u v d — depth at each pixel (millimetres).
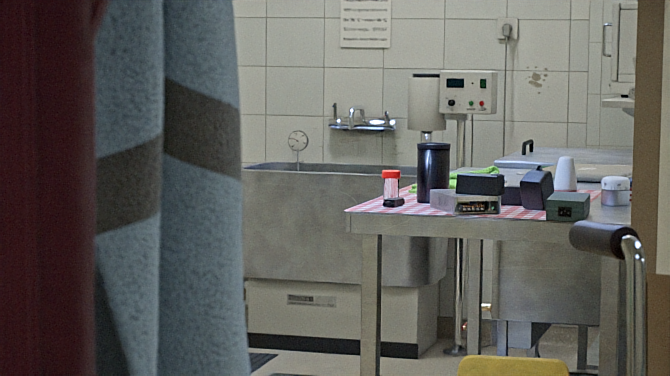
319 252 5949
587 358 5311
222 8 1144
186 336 1139
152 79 1095
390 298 5931
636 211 2798
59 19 837
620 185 3421
